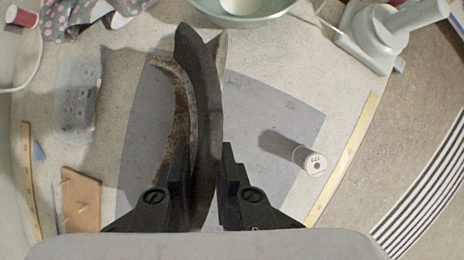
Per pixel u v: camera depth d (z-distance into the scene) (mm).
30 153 245
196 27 179
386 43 127
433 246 1312
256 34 183
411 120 845
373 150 955
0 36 109
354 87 203
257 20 127
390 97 804
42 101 208
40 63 178
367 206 1122
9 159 246
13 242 299
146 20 171
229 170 80
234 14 166
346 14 146
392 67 167
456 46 524
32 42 157
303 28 175
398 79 747
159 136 242
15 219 299
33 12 124
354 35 154
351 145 239
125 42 183
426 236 1249
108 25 168
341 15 159
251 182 269
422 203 1097
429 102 770
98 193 271
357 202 1110
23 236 335
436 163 946
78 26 150
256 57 196
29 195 280
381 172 1012
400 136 900
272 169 260
